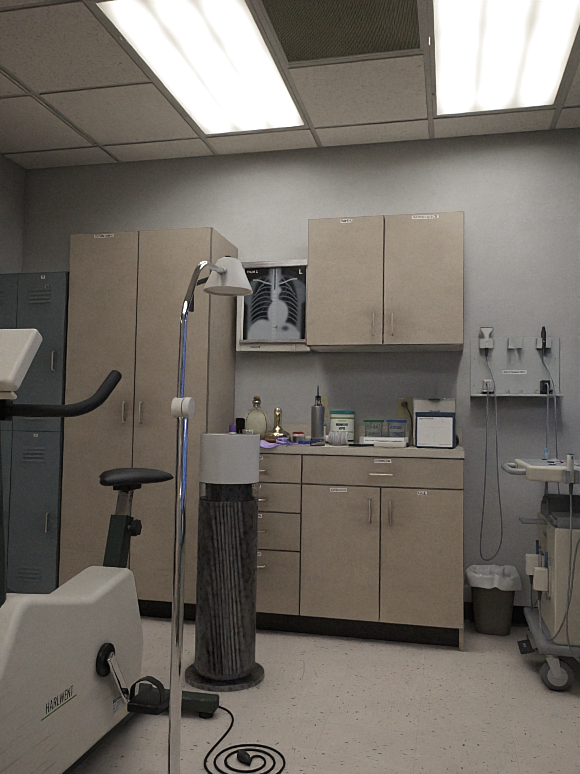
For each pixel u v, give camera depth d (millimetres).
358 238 3382
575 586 2555
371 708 2384
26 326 3613
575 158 3458
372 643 3087
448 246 3280
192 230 3427
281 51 2796
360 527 3109
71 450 3513
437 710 2376
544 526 2854
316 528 3155
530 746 2121
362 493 3116
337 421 3499
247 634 2597
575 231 3439
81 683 1790
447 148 3607
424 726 2249
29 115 3412
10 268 4039
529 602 3393
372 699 2461
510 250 3506
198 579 2628
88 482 3481
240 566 2582
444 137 3603
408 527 3061
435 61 2845
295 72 2948
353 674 2703
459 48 2743
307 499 3172
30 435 3572
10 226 4037
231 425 3450
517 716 2338
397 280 3327
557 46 2720
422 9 2494
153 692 2008
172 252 3445
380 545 3087
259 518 3219
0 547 1543
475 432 3496
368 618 3079
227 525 2593
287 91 3130
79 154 3906
